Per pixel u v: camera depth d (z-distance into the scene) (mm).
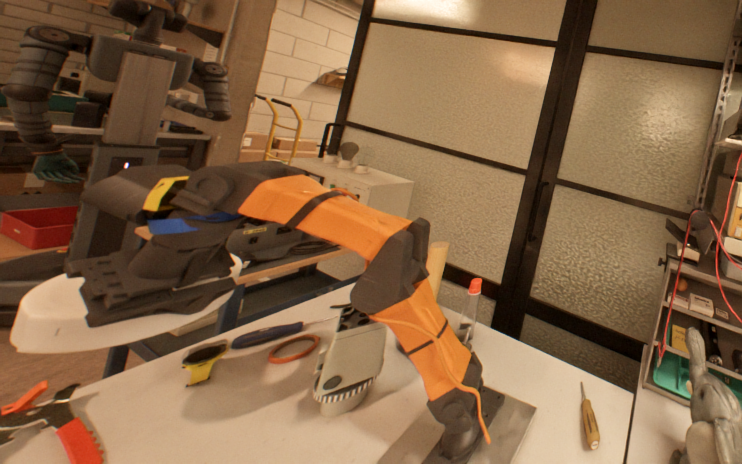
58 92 1457
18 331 304
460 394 430
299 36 2600
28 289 1034
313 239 868
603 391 640
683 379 700
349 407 486
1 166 1501
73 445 366
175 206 321
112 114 1132
